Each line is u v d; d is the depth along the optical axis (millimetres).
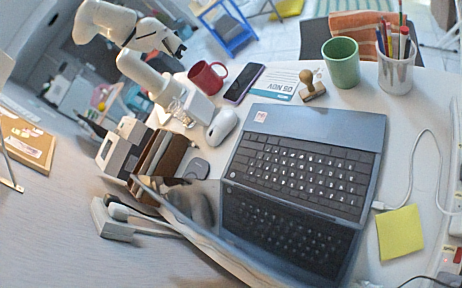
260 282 305
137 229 409
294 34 1702
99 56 4000
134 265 273
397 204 240
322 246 174
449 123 216
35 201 238
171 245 441
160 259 343
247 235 178
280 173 376
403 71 261
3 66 174
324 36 501
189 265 377
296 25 1749
